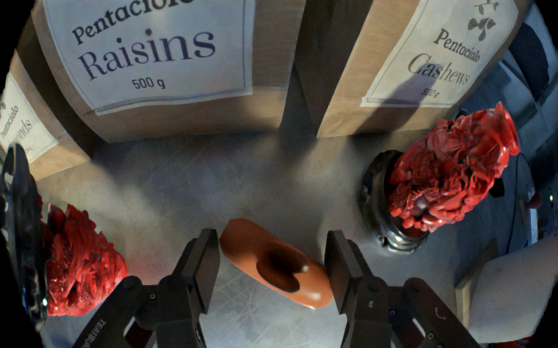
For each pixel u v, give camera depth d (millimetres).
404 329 60
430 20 62
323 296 96
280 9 68
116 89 84
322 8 110
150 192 123
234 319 104
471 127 64
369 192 136
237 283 113
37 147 62
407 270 128
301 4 68
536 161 1863
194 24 64
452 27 63
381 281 67
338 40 99
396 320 59
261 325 105
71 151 98
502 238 151
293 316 110
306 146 152
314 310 113
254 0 62
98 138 129
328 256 104
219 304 107
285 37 82
